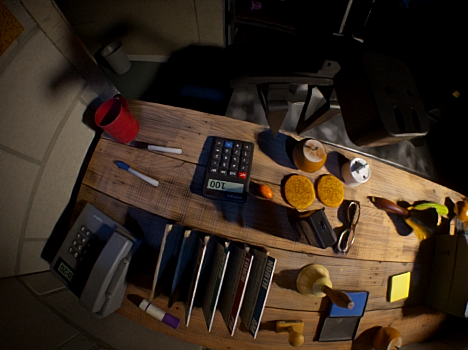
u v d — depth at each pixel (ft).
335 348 1.004
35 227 0.842
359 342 1.021
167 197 1.274
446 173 5.205
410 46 7.958
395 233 1.343
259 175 1.390
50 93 0.823
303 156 1.241
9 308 0.356
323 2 0.264
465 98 5.635
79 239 0.948
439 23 3.343
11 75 0.482
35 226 0.843
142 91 4.904
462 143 4.212
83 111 1.212
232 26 3.851
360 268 1.233
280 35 5.199
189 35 4.204
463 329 0.971
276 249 1.240
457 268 0.953
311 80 0.484
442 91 4.987
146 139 1.389
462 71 3.646
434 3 5.075
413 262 1.274
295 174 1.401
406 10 9.512
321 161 1.241
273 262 0.888
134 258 1.058
